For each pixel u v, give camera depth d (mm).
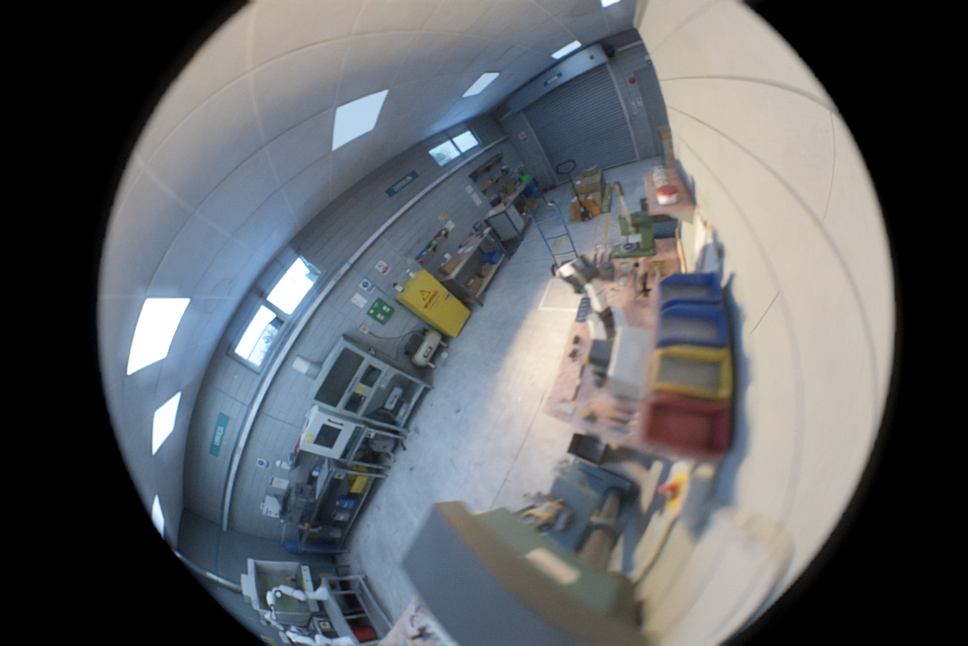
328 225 2043
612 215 2811
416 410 2798
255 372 1471
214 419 927
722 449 170
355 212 2284
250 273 1243
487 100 2824
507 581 145
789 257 92
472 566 171
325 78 459
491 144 3932
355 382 2007
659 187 579
